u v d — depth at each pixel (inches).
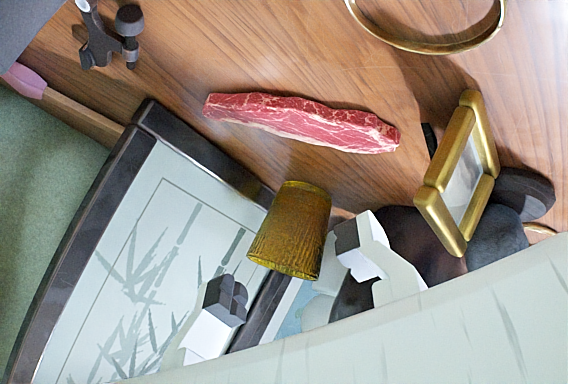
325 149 11.25
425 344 3.05
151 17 7.72
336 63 7.38
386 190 12.61
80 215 10.76
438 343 2.98
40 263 17.20
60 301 10.69
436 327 3.09
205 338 5.84
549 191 8.30
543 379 2.24
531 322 2.59
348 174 12.43
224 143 13.47
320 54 7.28
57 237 17.87
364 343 3.41
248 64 8.39
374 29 5.99
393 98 7.81
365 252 4.68
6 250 15.92
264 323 20.04
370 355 3.29
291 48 7.39
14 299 16.11
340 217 17.38
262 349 4.13
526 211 9.15
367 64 7.09
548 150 7.34
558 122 6.41
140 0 7.24
